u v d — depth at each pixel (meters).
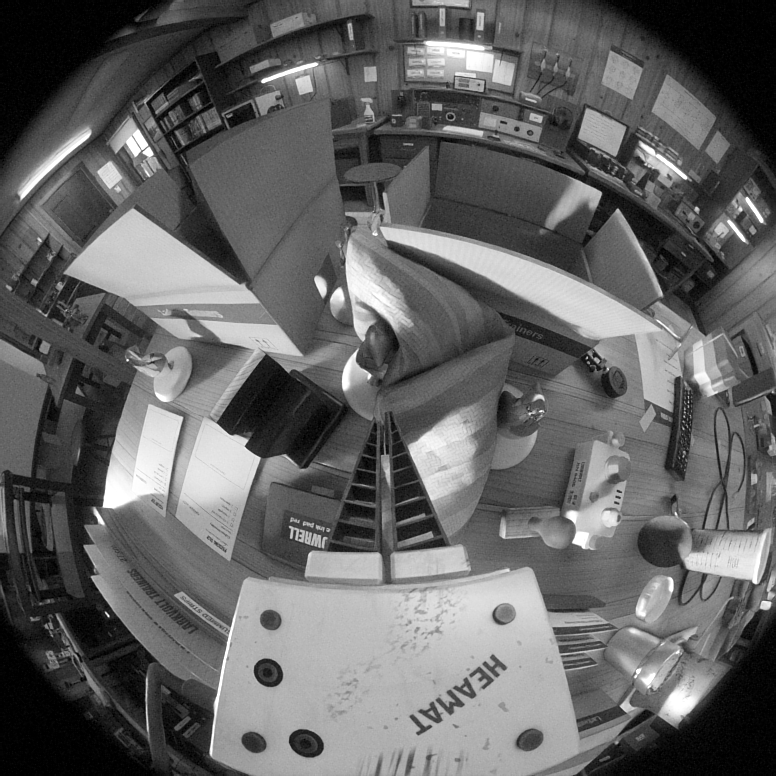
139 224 0.062
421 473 0.168
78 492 0.502
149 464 0.232
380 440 0.131
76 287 1.158
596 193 0.140
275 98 0.921
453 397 0.155
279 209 0.146
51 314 0.935
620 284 0.135
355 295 0.150
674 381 0.219
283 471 0.226
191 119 0.952
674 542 0.108
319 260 0.243
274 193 0.131
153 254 0.093
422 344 0.148
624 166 0.736
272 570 0.191
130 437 0.250
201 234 0.277
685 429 0.176
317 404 0.183
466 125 1.036
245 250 0.130
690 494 0.157
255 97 0.771
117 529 0.176
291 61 0.648
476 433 0.156
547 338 0.190
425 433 0.167
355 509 0.095
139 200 0.149
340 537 0.087
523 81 0.613
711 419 0.184
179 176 1.526
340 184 1.630
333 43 0.526
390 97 1.047
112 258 0.086
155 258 0.099
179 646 0.108
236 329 0.225
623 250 0.128
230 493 0.218
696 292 1.133
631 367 0.235
